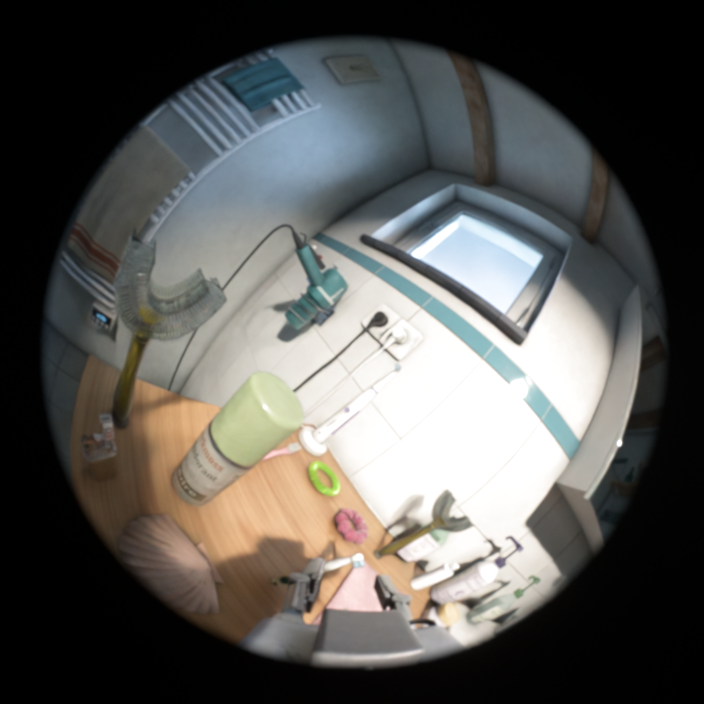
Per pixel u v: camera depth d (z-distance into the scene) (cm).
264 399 9.2
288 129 38.6
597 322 23.6
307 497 24.2
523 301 46.8
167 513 6.7
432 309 46.1
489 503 24.7
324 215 79.2
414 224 75.6
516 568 11.7
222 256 64.8
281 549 13.0
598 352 22.1
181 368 81.9
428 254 71.1
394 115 46.3
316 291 48.5
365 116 44.2
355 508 30.2
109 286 27.3
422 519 28.8
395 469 35.7
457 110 31.0
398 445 37.6
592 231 22.2
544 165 24.5
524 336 32.4
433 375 40.4
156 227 33.1
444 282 46.7
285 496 21.1
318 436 36.7
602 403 16.9
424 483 32.3
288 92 19.3
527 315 44.9
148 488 6.8
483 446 30.5
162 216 32.3
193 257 56.1
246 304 84.0
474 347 38.6
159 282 50.7
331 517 23.8
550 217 39.1
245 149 37.4
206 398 71.4
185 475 9.2
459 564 19.9
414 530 28.2
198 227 49.5
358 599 10.1
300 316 50.3
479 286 57.4
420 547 22.0
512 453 27.1
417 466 34.3
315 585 6.6
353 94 31.1
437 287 49.0
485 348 37.4
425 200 68.0
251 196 54.6
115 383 8.9
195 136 19.4
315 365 53.6
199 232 51.2
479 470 28.9
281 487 22.1
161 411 13.8
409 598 5.2
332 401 47.4
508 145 31.4
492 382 34.5
